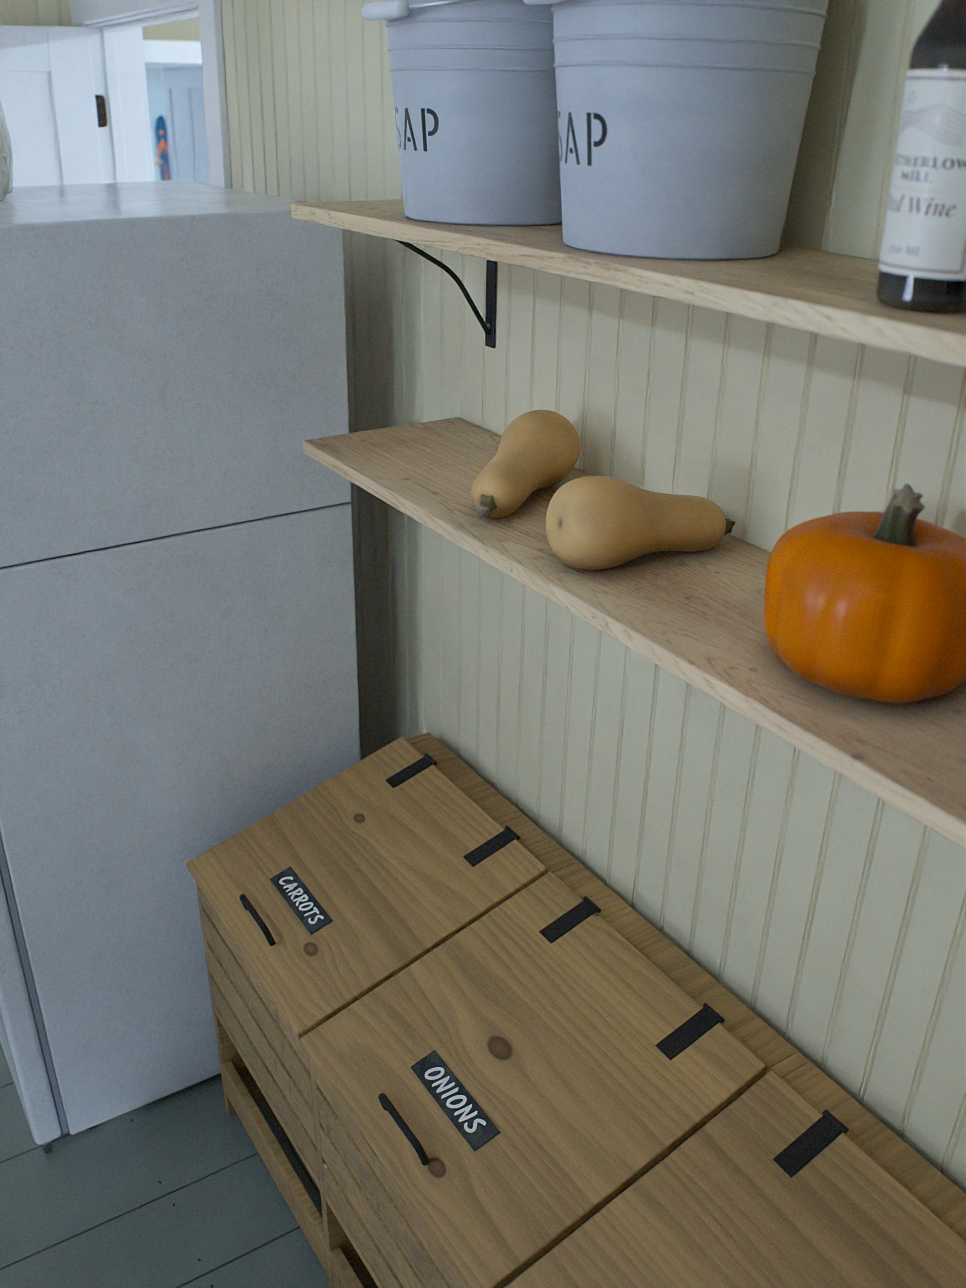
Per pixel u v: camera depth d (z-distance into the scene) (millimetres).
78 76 3021
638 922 1636
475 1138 1369
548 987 1536
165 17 2618
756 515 1303
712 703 1446
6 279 1475
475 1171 1335
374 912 1721
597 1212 1282
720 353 1292
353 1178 1562
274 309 1699
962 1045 1212
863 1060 1351
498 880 1720
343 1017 1569
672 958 1567
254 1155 2109
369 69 1807
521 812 1885
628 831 1674
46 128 3037
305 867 1836
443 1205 1308
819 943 1374
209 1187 2041
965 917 1173
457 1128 1386
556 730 1782
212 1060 2217
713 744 1463
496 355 1685
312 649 1975
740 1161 1273
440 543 1969
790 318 838
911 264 785
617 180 1010
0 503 1583
